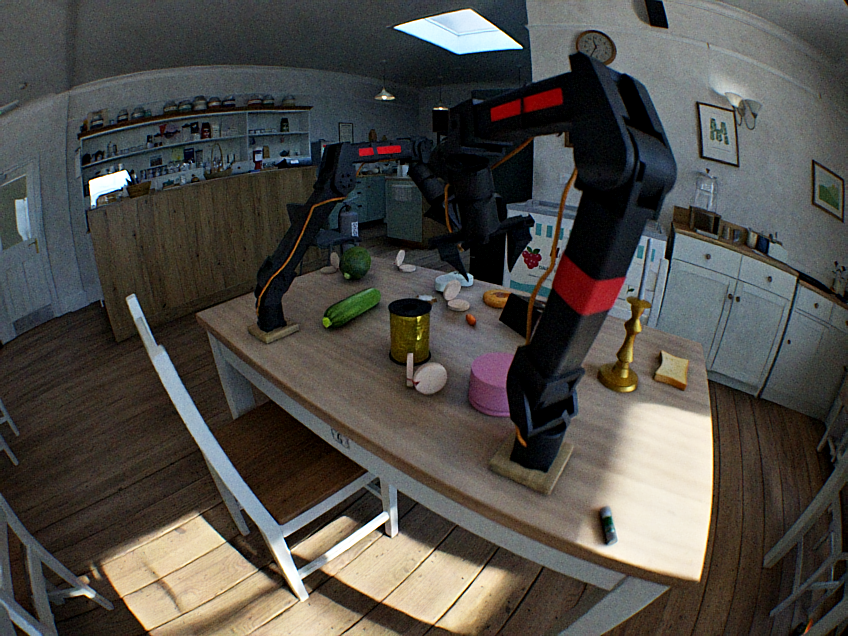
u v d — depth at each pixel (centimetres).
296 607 75.4
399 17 272.0
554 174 237.8
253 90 406.4
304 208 74.8
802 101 59.3
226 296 301.5
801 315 101.1
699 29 103.4
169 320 260.7
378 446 46.9
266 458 79.6
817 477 54.9
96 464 111.2
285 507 66.3
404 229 451.5
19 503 65.4
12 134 147.3
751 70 87.8
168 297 256.9
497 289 95.0
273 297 72.1
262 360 66.9
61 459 105.0
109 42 152.1
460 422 50.7
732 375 147.8
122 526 86.3
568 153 223.9
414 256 417.2
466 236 51.6
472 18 335.4
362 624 72.0
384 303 92.4
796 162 90.3
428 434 48.6
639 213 22.4
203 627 60.2
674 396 50.4
